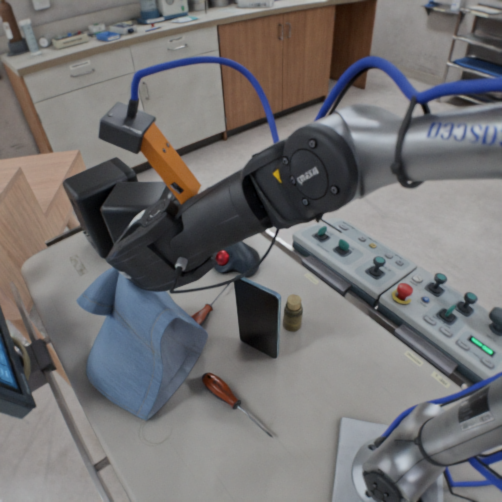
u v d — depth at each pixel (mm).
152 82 2232
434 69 3593
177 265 385
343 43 3526
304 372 590
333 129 233
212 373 597
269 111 369
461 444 279
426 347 623
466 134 172
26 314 737
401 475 343
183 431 531
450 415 293
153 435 528
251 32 2462
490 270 1789
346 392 562
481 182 2358
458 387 556
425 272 740
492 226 2032
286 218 315
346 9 3296
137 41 2010
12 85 2147
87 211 700
